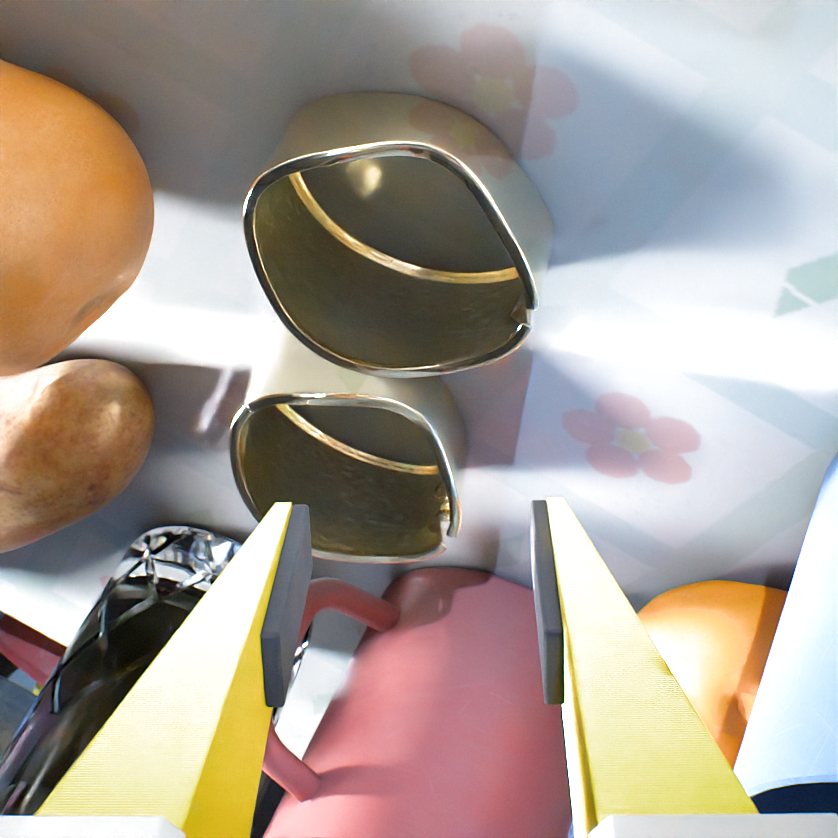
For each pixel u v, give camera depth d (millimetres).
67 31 337
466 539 431
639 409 359
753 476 361
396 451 411
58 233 314
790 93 276
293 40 313
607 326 342
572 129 302
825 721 278
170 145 352
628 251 321
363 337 323
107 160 324
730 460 360
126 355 427
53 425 407
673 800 114
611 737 124
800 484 357
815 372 327
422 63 304
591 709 129
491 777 399
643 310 333
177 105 341
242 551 170
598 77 290
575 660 138
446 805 391
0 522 416
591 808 118
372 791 394
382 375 317
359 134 297
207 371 417
